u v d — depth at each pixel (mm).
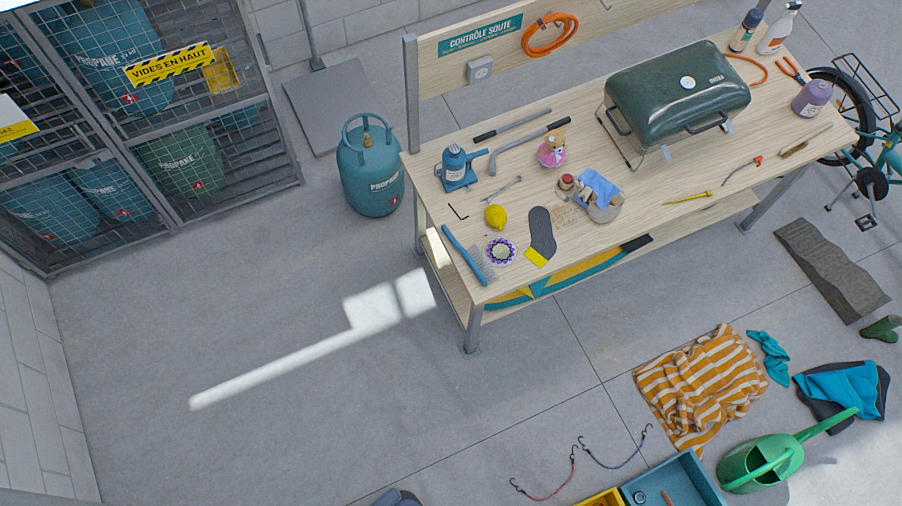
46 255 3240
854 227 3496
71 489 2647
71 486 2657
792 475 2992
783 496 2955
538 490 2935
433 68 2193
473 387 3106
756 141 2658
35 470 2442
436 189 2530
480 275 2354
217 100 2781
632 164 2599
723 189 2567
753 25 2677
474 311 2616
